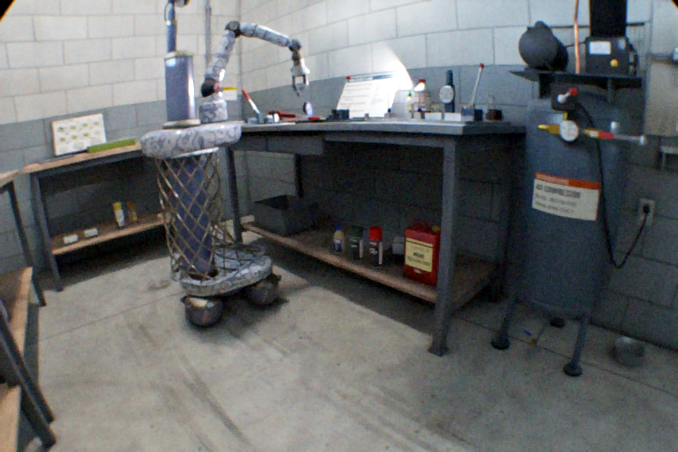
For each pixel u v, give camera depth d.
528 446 0.917
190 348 1.508
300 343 1.560
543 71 1.037
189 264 1.527
